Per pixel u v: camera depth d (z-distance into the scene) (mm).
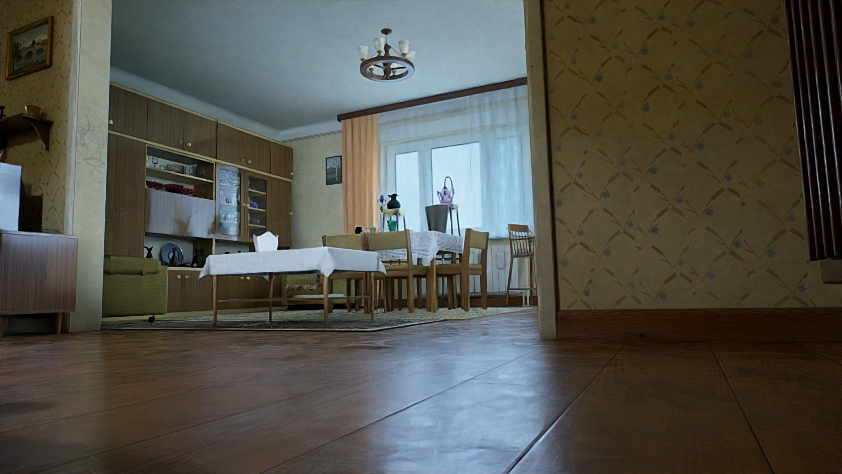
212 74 6123
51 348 2233
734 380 1071
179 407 952
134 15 4807
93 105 3632
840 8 433
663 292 1924
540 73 2168
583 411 838
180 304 5778
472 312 4624
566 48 2148
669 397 925
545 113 2148
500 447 658
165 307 4453
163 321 4624
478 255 6603
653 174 1970
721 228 1860
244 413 889
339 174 7768
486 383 1113
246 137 6854
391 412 867
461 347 1837
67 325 3385
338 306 7585
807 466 561
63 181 3539
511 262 5927
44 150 3661
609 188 2033
